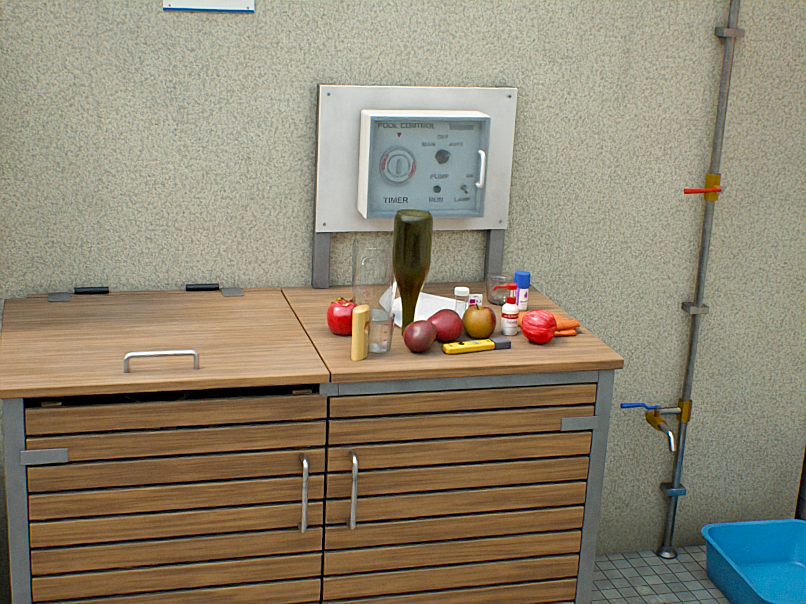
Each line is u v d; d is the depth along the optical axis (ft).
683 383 11.609
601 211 10.978
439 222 10.440
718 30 10.687
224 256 10.198
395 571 9.204
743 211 11.356
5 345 8.704
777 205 11.432
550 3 10.292
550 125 10.611
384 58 10.061
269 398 8.517
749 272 11.565
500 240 10.679
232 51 9.727
